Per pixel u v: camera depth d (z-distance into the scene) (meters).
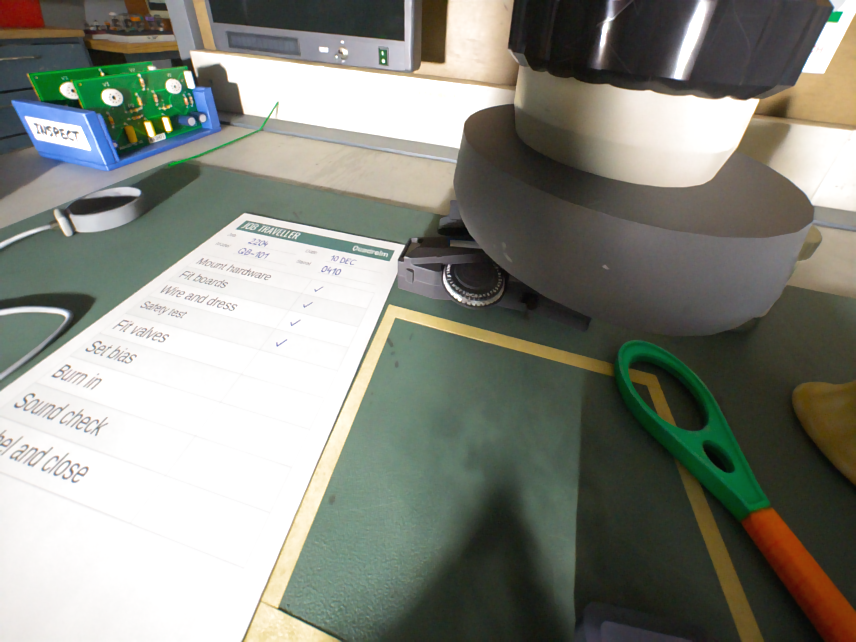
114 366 0.202
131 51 1.529
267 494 0.154
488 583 0.136
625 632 0.111
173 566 0.133
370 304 0.260
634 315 0.059
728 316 0.058
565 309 0.251
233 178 0.431
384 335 0.237
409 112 0.583
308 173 0.467
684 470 0.176
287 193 0.406
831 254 0.380
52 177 0.405
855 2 0.410
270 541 0.141
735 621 0.131
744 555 0.149
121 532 0.140
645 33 0.053
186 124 0.533
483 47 0.542
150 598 0.125
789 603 0.137
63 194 0.373
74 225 0.308
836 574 0.145
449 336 0.240
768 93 0.060
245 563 0.135
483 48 0.543
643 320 0.060
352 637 0.121
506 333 0.246
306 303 0.256
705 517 0.159
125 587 0.127
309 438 0.176
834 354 0.251
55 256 0.282
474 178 0.079
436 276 0.261
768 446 0.190
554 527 0.152
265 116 0.665
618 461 0.178
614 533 0.152
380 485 0.161
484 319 0.256
